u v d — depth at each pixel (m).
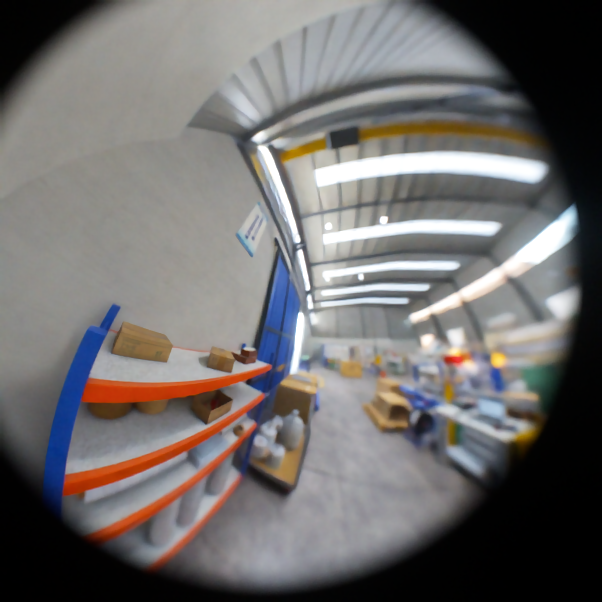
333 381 3.658
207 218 1.003
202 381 0.359
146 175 0.435
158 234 0.595
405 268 8.193
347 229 7.542
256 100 0.580
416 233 5.072
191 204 0.823
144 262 0.517
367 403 1.418
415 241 5.568
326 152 3.819
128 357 0.230
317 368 6.315
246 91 0.425
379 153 2.767
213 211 1.070
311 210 7.141
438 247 4.312
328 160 4.142
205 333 0.907
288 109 0.948
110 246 0.329
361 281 12.804
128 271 0.426
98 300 0.267
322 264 10.939
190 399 0.460
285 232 4.548
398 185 3.499
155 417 0.213
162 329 0.578
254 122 1.115
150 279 0.550
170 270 0.686
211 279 1.048
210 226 1.044
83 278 0.208
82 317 0.184
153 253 0.571
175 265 0.724
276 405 1.384
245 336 1.453
